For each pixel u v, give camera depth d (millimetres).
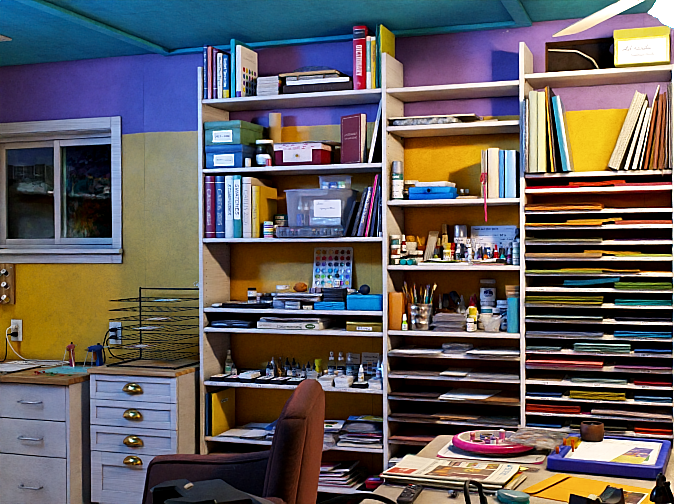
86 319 4876
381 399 4346
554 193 3899
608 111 3995
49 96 4937
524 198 3827
